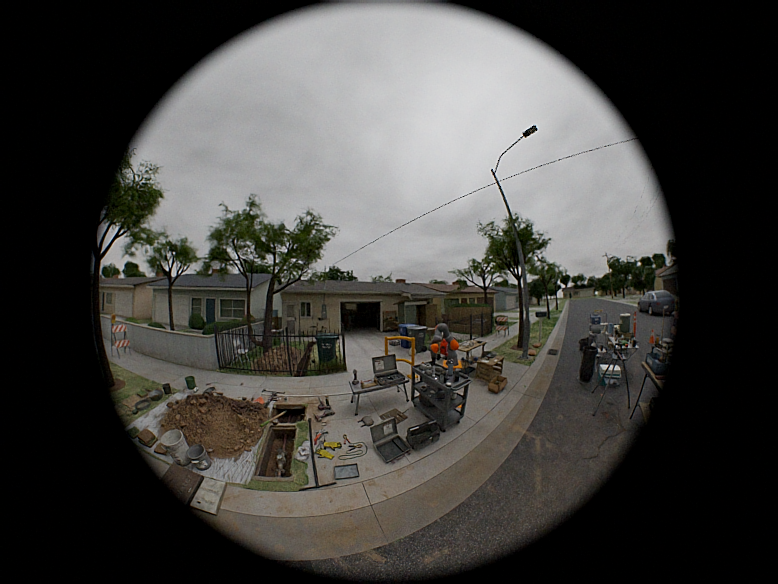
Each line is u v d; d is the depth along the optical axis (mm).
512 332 6127
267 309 4455
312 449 1076
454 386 1487
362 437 1435
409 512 396
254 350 4264
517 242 3428
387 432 1439
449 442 1221
